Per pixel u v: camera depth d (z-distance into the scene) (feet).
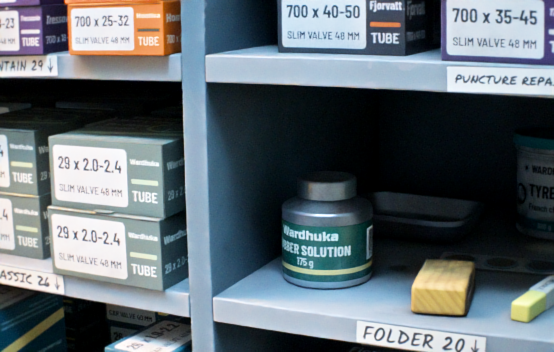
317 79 1.910
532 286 2.143
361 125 2.935
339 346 2.515
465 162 2.987
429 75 1.811
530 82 1.727
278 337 2.472
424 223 2.478
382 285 2.184
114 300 2.236
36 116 2.588
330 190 2.148
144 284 2.175
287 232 2.184
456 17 1.781
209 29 2.019
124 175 2.159
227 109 2.122
